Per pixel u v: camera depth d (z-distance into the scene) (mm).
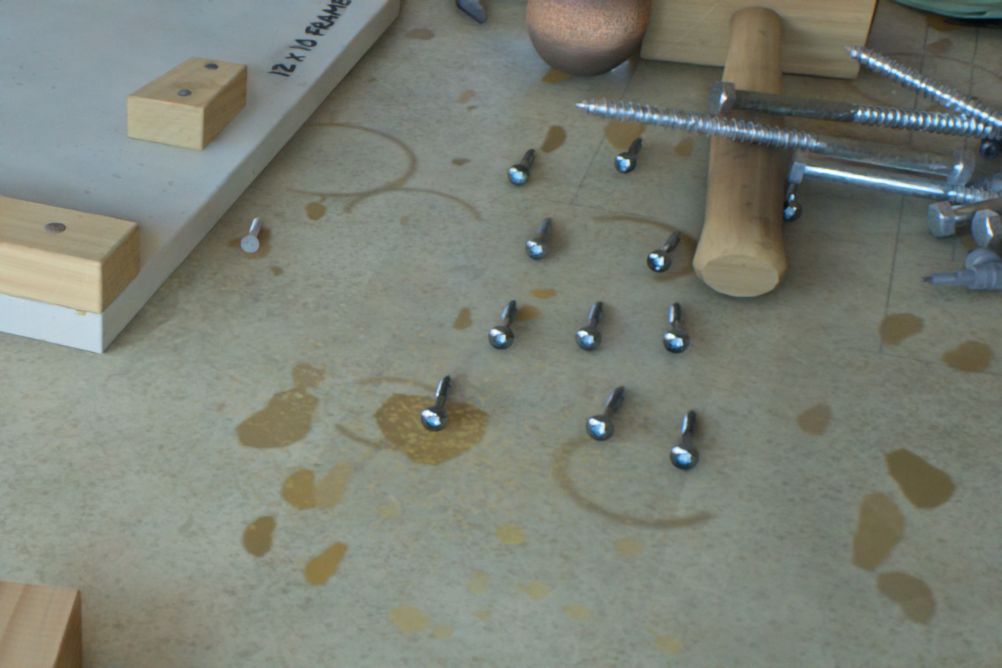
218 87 861
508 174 858
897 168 872
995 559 616
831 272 786
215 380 718
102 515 643
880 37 1012
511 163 881
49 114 891
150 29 985
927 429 683
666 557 619
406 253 805
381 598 602
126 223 739
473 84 963
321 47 960
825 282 778
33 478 662
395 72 978
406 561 619
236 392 710
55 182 827
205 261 801
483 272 789
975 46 999
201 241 816
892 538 626
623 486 654
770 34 925
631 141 900
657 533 630
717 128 819
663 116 820
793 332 744
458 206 843
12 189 822
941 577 608
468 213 837
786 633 585
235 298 772
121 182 827
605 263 795
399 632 587
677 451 658
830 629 586
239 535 632
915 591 602
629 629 587
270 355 733
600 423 673
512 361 727
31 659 528
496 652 579
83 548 627
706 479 657
